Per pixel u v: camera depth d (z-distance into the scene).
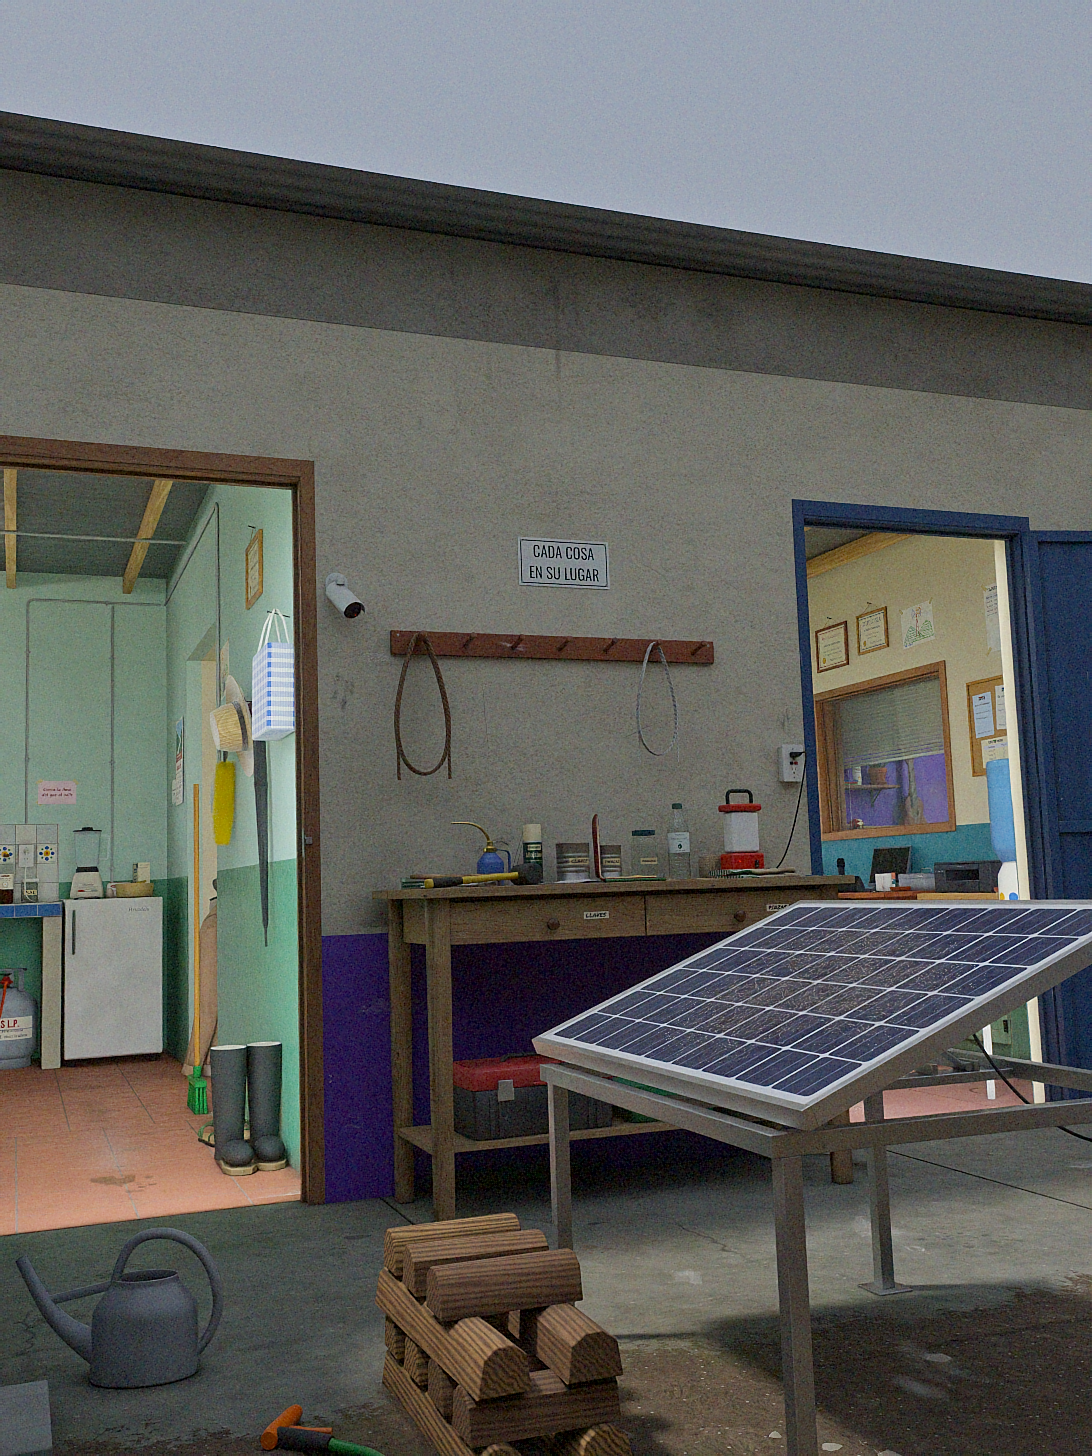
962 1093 5.281
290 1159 4.308
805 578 4.546
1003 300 4.885
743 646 4.437
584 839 4.162
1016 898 5.051
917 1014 1.965
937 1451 2.034
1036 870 4.794
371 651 3.991
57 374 3.763
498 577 4.159
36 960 7.611
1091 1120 2.016
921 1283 2.859
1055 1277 2.876
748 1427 2.141
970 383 4.885
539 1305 2.123
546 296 4.322
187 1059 6.401
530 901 3.561
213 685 7.135
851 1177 3.802
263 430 3.950
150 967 7.216
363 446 4.053
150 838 7.900
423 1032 3.916
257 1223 3.570
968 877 6.702
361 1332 2.661
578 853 3.980
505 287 4.275
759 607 4.474
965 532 4.852
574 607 4.238
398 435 4.096
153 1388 2.403
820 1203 3.578
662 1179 3.924
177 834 7.423
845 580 8.164
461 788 4.041
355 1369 2.457
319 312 4.049
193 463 3.865
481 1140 3.511
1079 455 5.029
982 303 4.925
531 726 4.142
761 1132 1.854
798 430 4.606
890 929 2.455
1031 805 4.820
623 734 4.249
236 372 3.942
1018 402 4.955
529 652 4.148
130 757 7.911
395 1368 2.331
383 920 3.914
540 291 4.317
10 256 3.753
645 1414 2.205
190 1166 4.359
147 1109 5.573
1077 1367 2.358
